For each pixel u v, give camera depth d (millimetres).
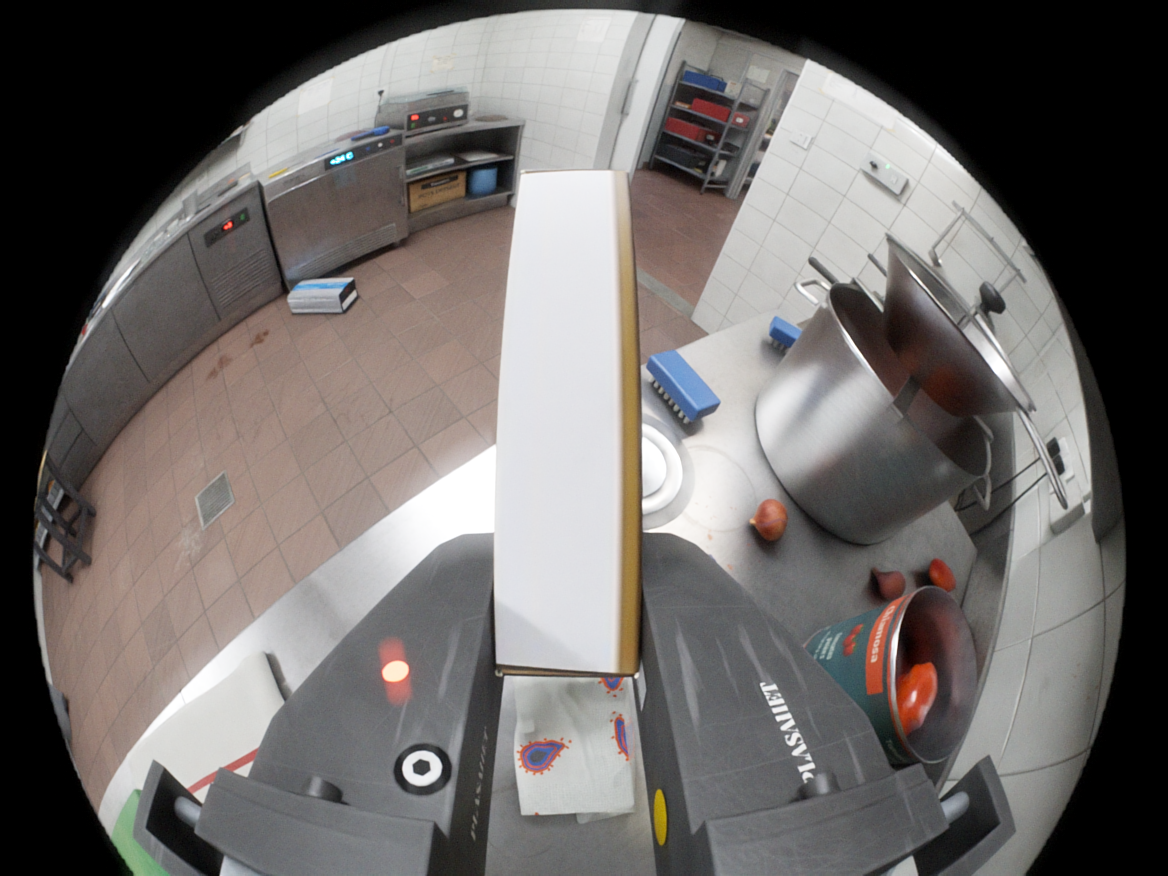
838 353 323
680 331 1854
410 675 63
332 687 60
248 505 1243
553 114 1347
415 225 1905
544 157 1670
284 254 1303
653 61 802
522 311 78
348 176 1156
